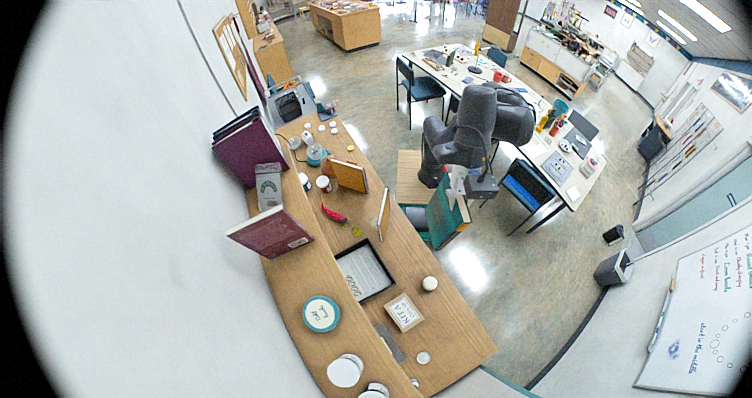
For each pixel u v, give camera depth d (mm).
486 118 408
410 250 994
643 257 1156
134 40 142
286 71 2914
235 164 535
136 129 176
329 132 1383
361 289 892
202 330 184
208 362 154
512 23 3355
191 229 280
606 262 1508
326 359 400
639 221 1678
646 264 1045
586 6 4408
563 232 1883
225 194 489
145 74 196
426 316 836
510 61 3821
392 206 1110
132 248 126
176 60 325
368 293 883
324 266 525
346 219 1044
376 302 872
